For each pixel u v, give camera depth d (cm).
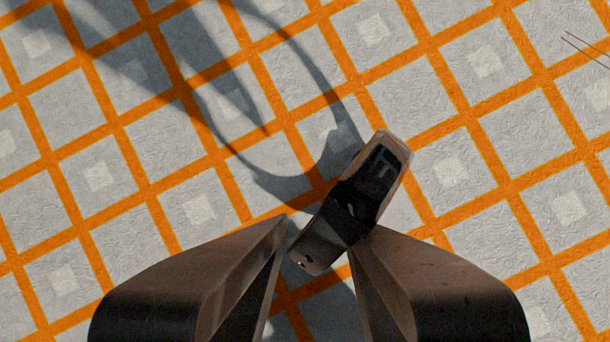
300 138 15.7
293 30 16.0
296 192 15.7
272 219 11.7
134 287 6.0
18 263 16.4
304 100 15.8
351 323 15.2
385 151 10.6
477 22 15.4
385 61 15.6
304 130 15.7
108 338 5.4
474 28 15.4
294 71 15.9
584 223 14.8
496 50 15.3
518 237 14.9
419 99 15.5
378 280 7.6
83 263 16.2
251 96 16.0
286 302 15.5
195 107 16.1
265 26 16.1
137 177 16.2
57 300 16.2
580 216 14.8
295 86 15.9
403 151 11.1
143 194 16.1
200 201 15.9
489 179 15.1
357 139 15.6
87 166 16.4
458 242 15.1
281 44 16.0
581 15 15.1
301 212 15.6
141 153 16.2
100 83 16.5
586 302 14.6
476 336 5.2
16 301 16.3
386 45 15.7
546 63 15.2
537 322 14.7
